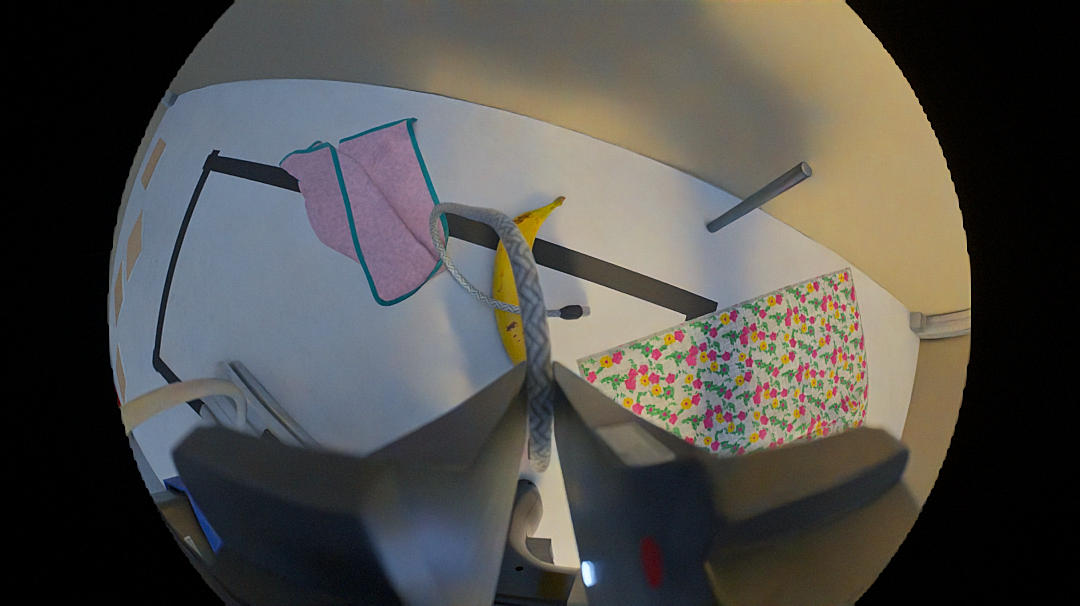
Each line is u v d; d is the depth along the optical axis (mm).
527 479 304
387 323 316
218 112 331
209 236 315
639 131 304
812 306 333
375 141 330
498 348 318
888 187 192
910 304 327
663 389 319
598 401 67
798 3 101
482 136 336
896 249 255
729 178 316
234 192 321
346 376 310
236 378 274
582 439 59
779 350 327
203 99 333
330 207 297
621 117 293
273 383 305
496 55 257
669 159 330
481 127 337
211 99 333
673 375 320
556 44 227
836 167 218
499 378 82
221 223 317
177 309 304
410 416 309
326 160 311
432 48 262
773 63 162
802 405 321
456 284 322
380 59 288
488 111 339
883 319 339
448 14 214
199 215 316
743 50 165
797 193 283
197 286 309
